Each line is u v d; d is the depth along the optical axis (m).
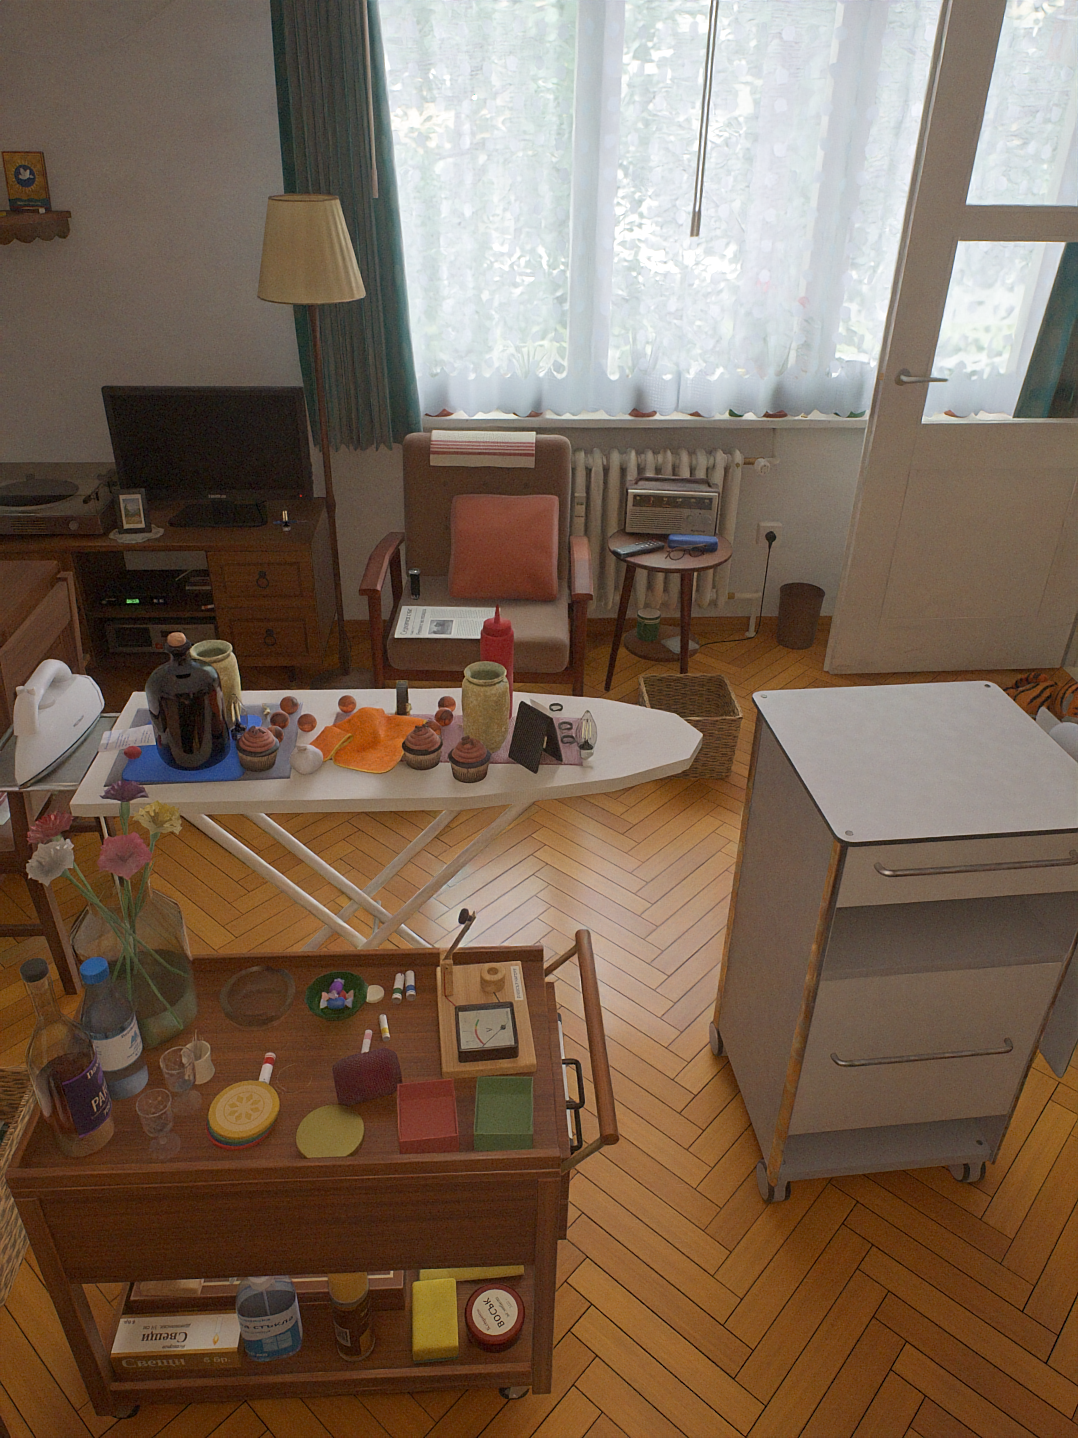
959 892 1.561
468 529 3.223
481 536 3.214
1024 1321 1.756
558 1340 1.717
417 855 2.814
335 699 1.828
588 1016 1.458
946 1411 1.634
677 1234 1.882
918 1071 1.764
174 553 3.774
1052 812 1.525
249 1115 1.347
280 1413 1.615
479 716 1.631
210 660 1.646
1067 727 1.705
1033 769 1.624
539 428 3.615
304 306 3.181
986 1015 1.711
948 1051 1.721
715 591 3.860
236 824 2.920
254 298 3.352
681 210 3.118
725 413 3.571
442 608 3.180
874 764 1.629
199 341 3.410
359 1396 1.638
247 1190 1.306
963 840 1.509
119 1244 1.348
